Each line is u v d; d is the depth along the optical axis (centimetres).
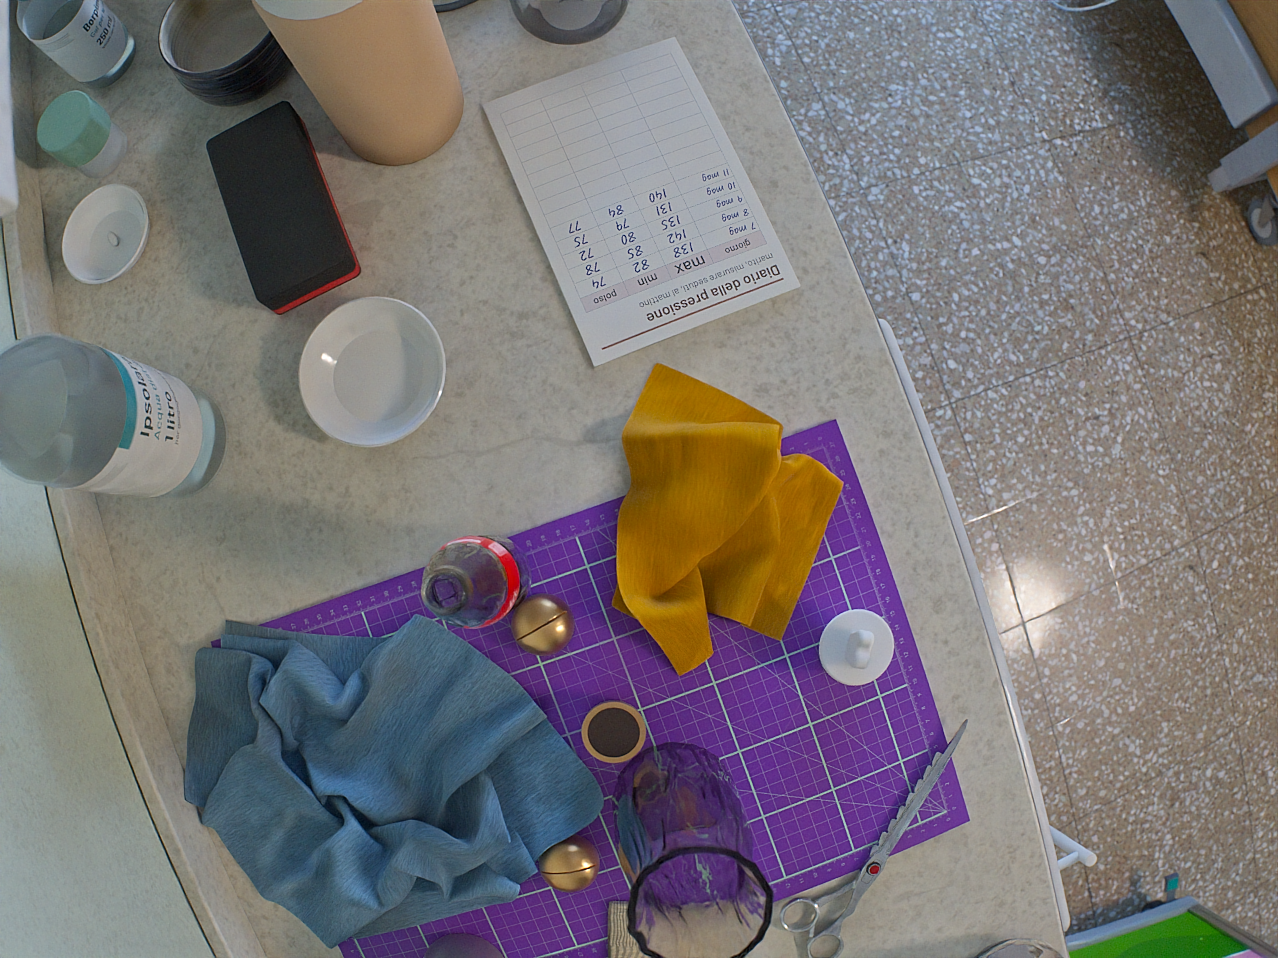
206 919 54.6
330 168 63.4
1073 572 150.6
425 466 61.8
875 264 154.5
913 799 59.2
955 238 154.9
